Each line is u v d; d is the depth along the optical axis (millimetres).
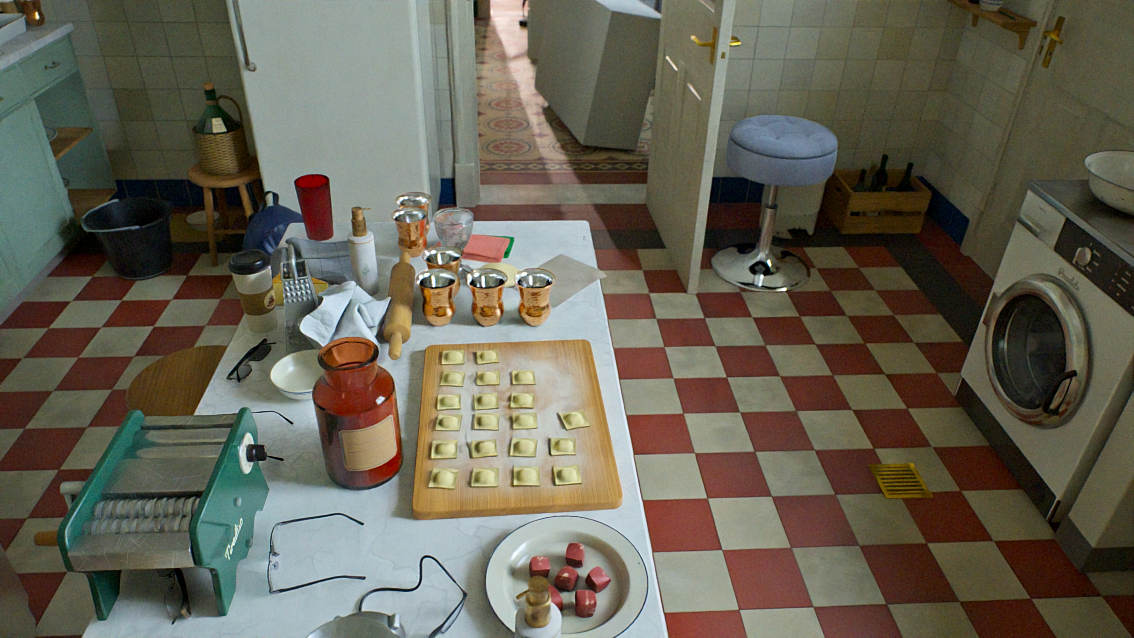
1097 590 2185
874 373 2992
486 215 4039
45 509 2348
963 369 2780
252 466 1229
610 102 4609
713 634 2045
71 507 1036
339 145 3226
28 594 2102
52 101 3687
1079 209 2228
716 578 2192
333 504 1293
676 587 2164
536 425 1430
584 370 1574
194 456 1159
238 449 1168
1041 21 3223
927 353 3108
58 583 2133
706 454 2604
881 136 4062
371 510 1284
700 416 2763
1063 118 3131
